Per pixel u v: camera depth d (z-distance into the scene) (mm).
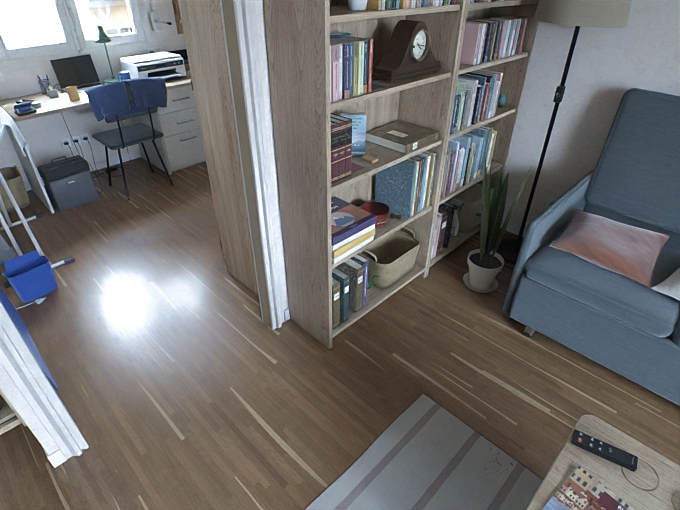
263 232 1822
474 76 2157
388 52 1697
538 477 1520
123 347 2041
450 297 2358
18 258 2263
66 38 3222
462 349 2042
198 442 1638
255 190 1707
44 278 2316
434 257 2537
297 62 1393
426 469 1549
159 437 1652
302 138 1537
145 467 1550
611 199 2207
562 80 2108
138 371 1922
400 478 1521
